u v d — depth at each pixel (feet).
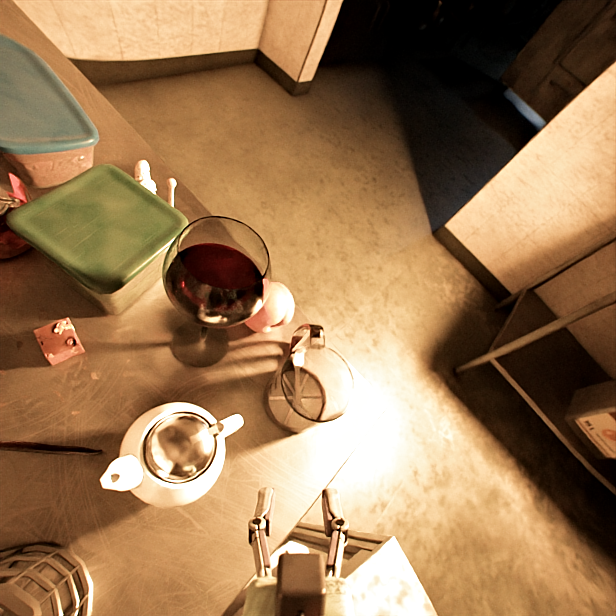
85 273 1.224
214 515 1.325
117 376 1.415
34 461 1.181
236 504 1.372
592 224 5.005
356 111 8.002
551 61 11.586
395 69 10.172
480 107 11.555
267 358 1.701
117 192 1.428
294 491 1.477
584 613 4.499
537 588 4.378
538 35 11.530
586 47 11.155
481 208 6.035
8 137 1.406
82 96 1.998
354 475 4.145
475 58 14.287
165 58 5.835
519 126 12.344
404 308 5.717
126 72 5.551
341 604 0.526
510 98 13.588
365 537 2.015
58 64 2.036
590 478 5.632
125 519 1.206
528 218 5.600
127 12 5.045
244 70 7.099
